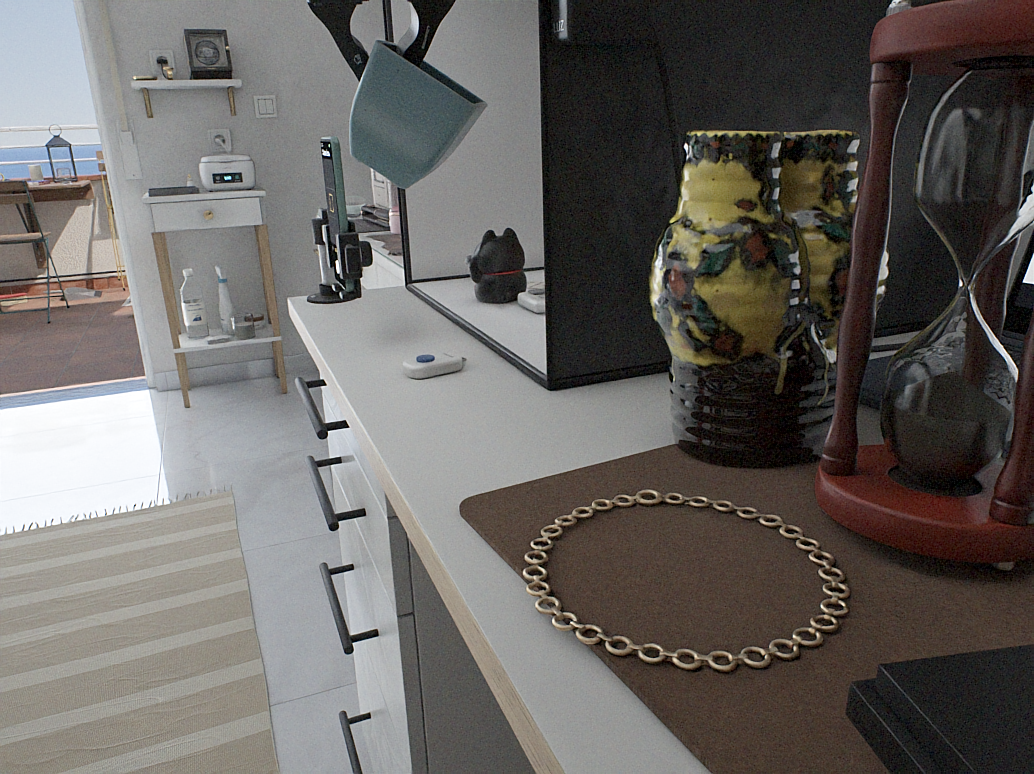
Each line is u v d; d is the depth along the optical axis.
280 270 3.278
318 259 3.322
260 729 1.368
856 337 0.389
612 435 0.563
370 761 1.296
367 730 1.228
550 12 0.572
